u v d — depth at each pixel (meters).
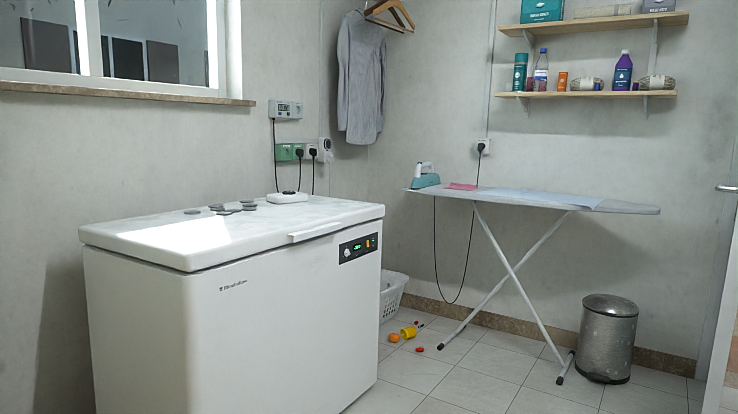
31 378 1.559
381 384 2.205
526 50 2.531
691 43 2.154
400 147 3.012
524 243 2.685
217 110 2.061
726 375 2.379
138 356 1.382
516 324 2.766
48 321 1.582
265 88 2.285
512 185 2.674
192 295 1.231
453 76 2.763
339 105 2.595
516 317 2.773
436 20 2.768
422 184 2.613
